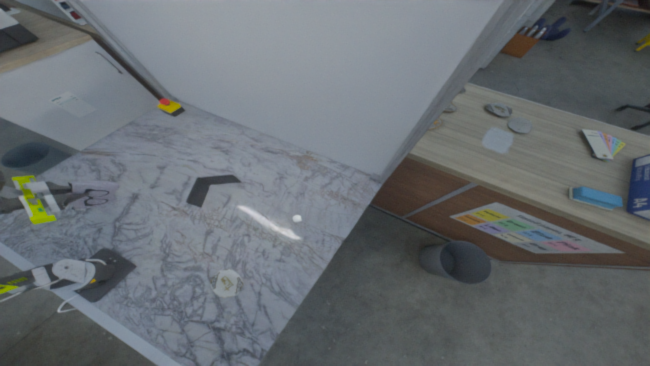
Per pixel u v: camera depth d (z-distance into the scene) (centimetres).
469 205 87.9
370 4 32.1
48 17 116.8
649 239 60.5
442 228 125.4
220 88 75.5
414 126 51.2
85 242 69.7
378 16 33.1
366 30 35.8
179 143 91.3
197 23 51.4
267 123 84.6
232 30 48.6
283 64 51.4
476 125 81.5
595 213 64.2
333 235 73.1
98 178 81.7
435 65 36.1
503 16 25.5
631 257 69.6
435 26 31.1
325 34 39.7
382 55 38.6
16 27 89.5
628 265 74.1
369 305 124.6
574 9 336.9
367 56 40.0
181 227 73.1
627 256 70.1
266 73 57.2
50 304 120.6
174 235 71.6
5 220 72.6
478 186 73.8
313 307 123.4
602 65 258.7
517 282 133.1
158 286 63.9
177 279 65.0
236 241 71.2
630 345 118.3
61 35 100.0
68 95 109.0
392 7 31.3
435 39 32.6
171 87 93.7
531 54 266.9
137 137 92.4
